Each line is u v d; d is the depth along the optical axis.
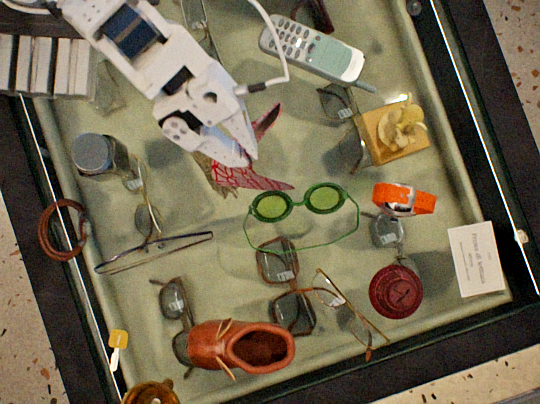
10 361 1.714
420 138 0.821
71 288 0.852
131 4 0.546
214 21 0.986
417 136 0.821
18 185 0.855
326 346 0.960
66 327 0.845
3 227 1.732
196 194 0.973
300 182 0.973
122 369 0.921
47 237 0.847
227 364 0.803
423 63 0.942
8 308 1.721
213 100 0.564
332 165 0.974
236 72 0.982
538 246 0.849
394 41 0.984
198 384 0.958
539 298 0.911
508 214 0.918
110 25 0.528
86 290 0.952
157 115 0.576
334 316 0.963
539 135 1.741
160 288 0.966
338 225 0.970
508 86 0.860
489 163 0.924
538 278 0.859
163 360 0.960
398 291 0.800
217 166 0.724
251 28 0.986
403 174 0.973
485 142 0.868
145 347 0.961
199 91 0.552
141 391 0.730
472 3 0.866
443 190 0.972
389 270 0.839
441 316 0.926
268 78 0.982
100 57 0.978
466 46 0.863
